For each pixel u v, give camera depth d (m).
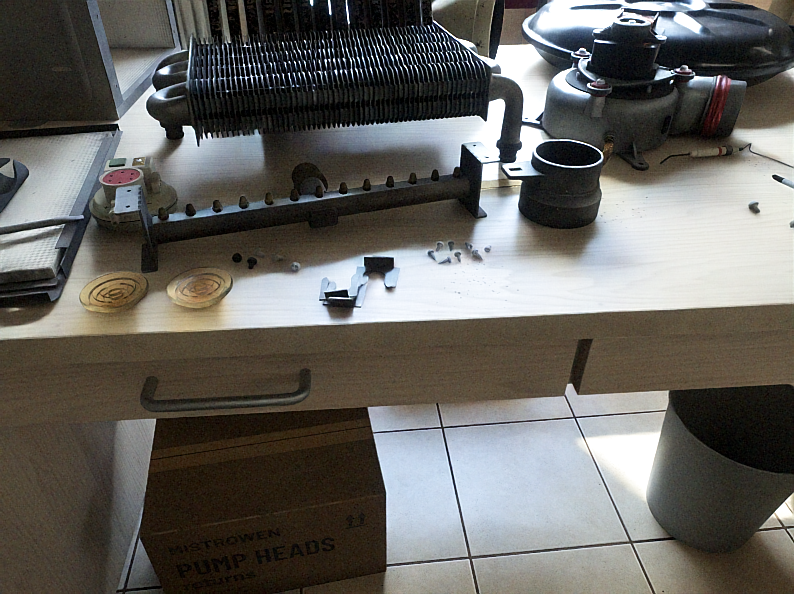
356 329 0.416
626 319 0.431
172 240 0.464
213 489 0.907
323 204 0.488
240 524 0.874
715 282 0.455
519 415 1.330
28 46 0.661
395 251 0.487
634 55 0.610
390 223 0.523
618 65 0.621
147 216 0.455
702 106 0.654
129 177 0.494
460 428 1.300
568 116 0.641
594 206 0.514
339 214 0.497
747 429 1.113
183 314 0.420
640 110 0.609
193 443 0.976
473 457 1.238
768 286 0.451
